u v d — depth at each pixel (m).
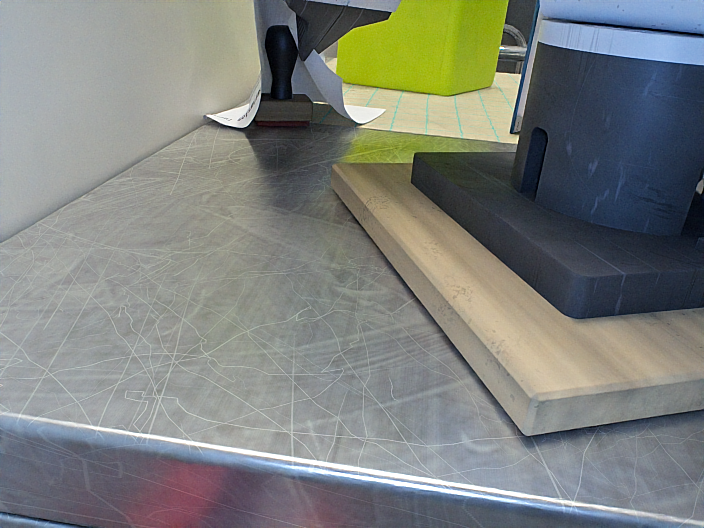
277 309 0.209
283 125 0.462
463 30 0.624
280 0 0.449
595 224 0.225
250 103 0.458
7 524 0.165
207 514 0.152
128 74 0.336
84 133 0.299
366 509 0.144
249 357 0.181
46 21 0.259
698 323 0.191
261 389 0.168
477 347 0.178
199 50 0.436
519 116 0.488
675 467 0.151
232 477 0.146
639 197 0.215
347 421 0.158
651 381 0.161
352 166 0.326
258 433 0.152
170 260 0.238
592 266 0.189
